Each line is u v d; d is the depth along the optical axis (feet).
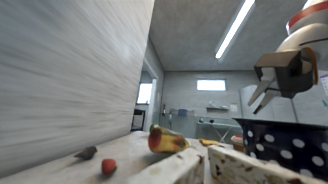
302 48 0.640
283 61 0.598
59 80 0.589
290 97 0.754
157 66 8.563
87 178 0.446
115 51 1.040
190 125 9.100
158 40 6.637
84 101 0.741
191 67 9.916
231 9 4.344
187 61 8.882
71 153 0.669
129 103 1.345
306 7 0.861
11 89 0.428
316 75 0.602
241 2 4.051
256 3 4.036
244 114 8.160
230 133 8.247
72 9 0.639
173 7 4.490
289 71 0.594
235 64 8.622
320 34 0.620
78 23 0.678
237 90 9.112
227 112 8.757
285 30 5.072
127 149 0.813
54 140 0.578
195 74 10.472
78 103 0.700
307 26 0.679
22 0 0.446
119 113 1.146
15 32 0.431
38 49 0.500
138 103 10.655
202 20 4.966
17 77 0.442
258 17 4.568
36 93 0.500
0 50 0.399
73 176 0.450
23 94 0.460
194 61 8.772
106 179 0.451
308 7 0.773
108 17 0.930
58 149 0.598
